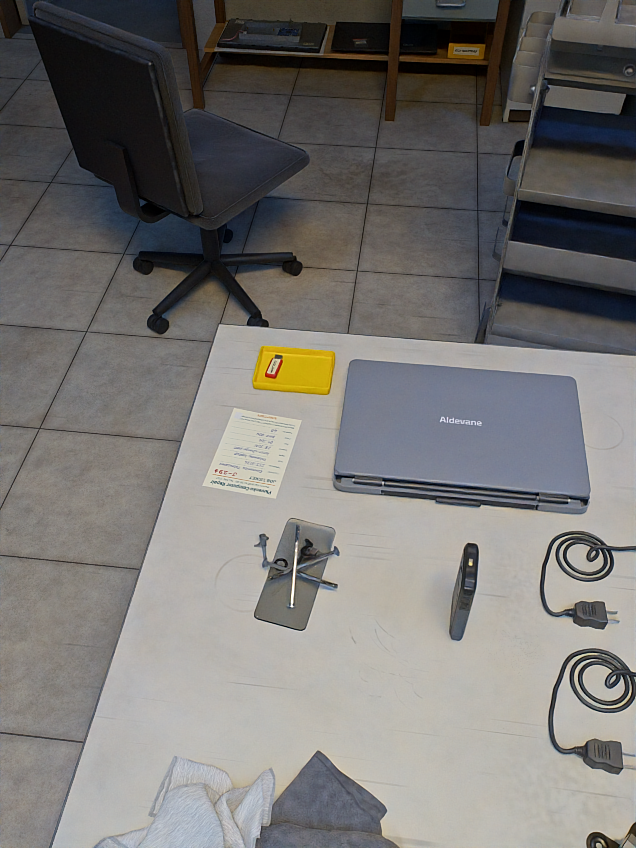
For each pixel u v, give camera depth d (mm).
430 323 2444
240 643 932
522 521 1045
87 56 1802
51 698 1660
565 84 1433
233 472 1103
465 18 2954
